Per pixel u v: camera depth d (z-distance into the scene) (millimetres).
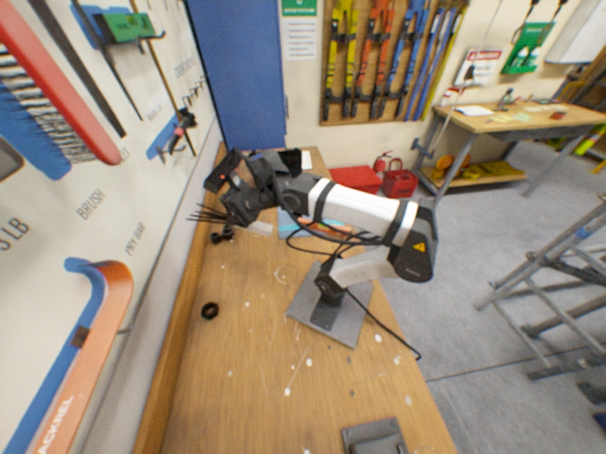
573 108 2056
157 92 600
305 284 703
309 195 384
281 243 841
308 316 629
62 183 304
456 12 1638
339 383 523
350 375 534
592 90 3095
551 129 1899
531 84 2154
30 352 244
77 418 238
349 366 548
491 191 2617
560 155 2170
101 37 409
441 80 1988
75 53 296
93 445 323
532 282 1210
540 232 2129
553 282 1736
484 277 1771
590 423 1141
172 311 570
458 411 1178
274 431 464
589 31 1763
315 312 627
